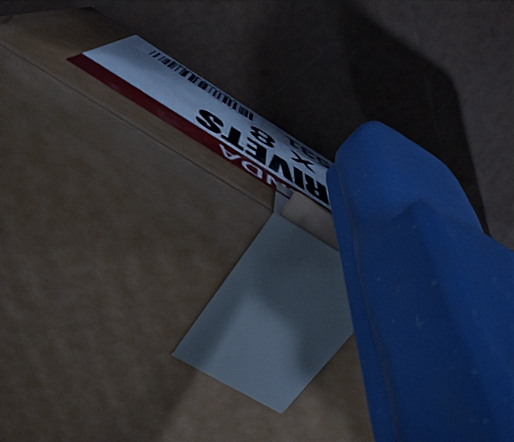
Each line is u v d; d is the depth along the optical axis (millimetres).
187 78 113
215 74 126
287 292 84
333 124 129
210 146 85
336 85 126
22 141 77
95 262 84
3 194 80
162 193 79
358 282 62
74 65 83
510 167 132
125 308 87
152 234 82
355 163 75
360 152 76
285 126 130
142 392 94
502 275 55
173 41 123
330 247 81
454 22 119
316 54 123
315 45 122
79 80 79
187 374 92
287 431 96
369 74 124
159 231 81
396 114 128
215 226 81
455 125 128
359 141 78
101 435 98
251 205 79
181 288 85
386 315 54
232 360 90
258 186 86
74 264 84
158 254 83
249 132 106
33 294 87
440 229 55
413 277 53
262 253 82
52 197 80
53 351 91
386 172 70
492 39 120
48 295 87
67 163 78
